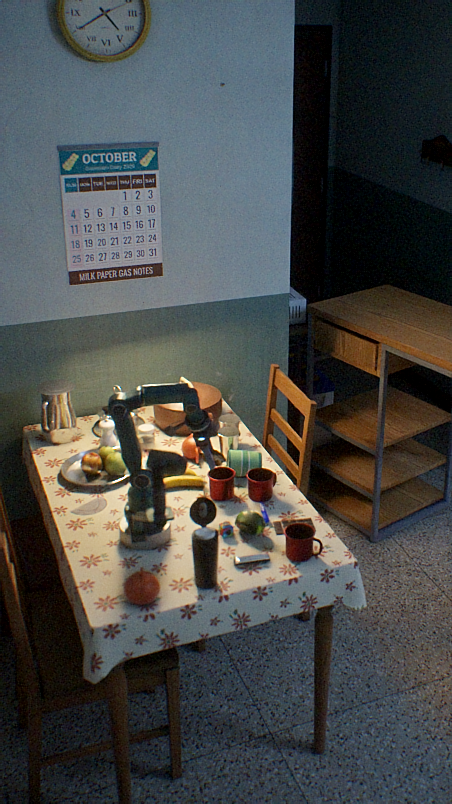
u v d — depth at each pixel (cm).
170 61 300.0
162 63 299.1
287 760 279.3
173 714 261.5
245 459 288.8
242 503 277.8
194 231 325.1
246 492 284.0
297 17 563.1
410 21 499.1
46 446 308.7
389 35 521.7
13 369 315.1
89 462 287.6
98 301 319.3
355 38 559.7
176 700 260.0
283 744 285.2
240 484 288.5
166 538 256.4
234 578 242.2
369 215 574.3
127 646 227.3
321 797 266.7
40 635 261.5
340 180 605.6
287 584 242.6
